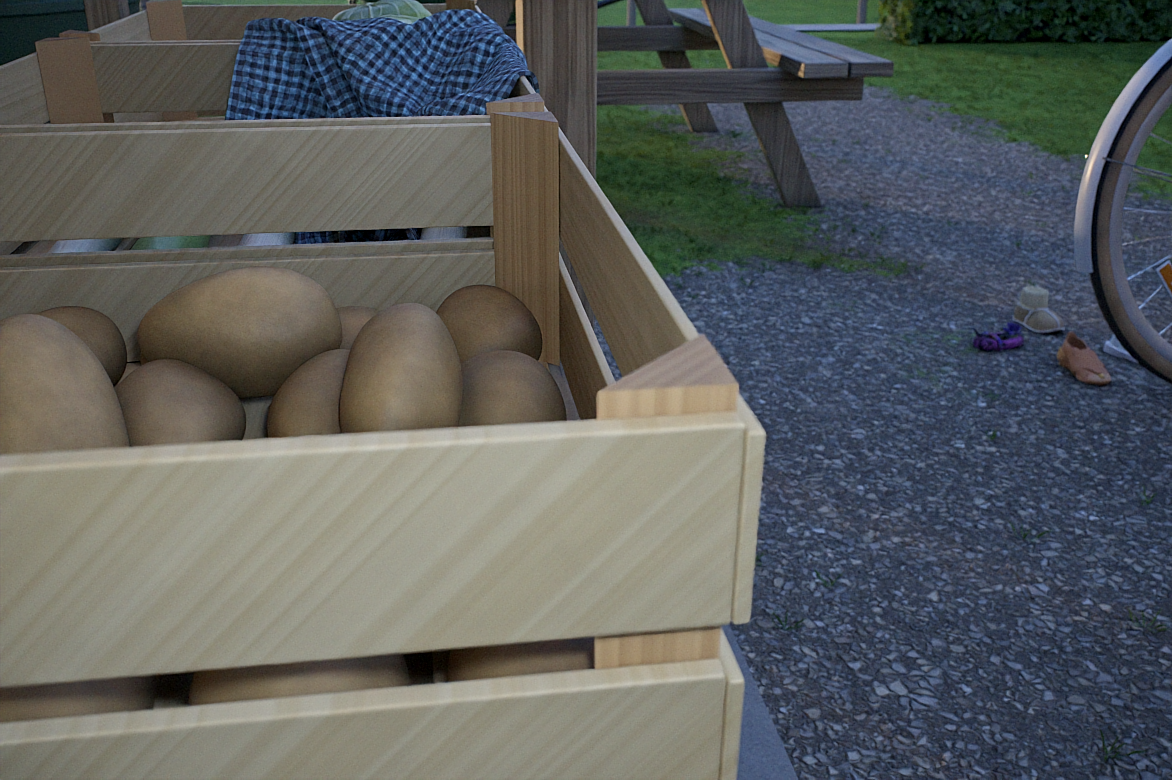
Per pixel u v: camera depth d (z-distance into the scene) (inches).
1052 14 283.97
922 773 44.05
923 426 73.64
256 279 17.58
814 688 48.82
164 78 32.93
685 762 10.18
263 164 20.47
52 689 10.20
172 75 32.93
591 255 16.80
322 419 16.11
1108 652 51.30
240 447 8.35
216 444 8.39
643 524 9.02
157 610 8.68
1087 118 183.15
